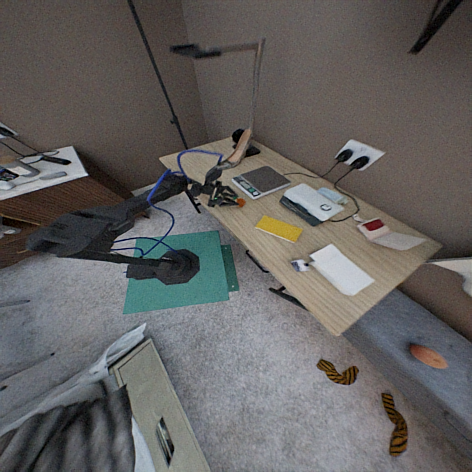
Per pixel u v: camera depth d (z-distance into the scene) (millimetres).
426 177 421
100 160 1034
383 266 447
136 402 588
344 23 356
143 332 938
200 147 803
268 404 769
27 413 559
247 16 495
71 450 341
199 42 709
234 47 398
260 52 435
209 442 705
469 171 358
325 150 589
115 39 645
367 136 461
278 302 1024
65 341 916
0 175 678
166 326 954
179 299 527
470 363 538
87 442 355
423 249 476
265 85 602
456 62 286
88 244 185
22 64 592
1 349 897
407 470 660
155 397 662
